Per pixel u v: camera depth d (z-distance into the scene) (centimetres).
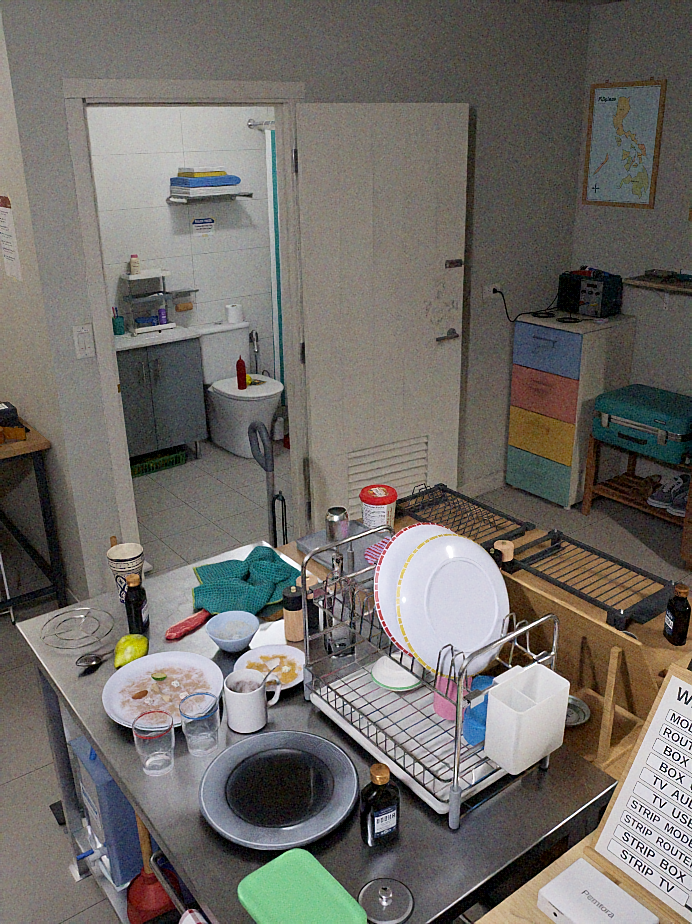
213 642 185.7
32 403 324.0
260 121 490.7
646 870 119.8
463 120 345.5
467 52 359.2
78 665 175.7
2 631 334.4
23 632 190.8
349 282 343.9
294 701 165.7
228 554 224.8
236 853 130.5
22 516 388.2
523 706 130.2
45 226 273.5
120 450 312.8
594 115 408.9
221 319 527.3
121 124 453.5
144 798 141.8
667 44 370.4
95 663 177.5
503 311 421.5
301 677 170.7
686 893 115.1
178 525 423.3
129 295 475.6
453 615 135.3
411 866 127.4
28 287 290.9
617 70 393.6
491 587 140.8
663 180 388.5
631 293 417.7
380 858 129.0
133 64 275.3
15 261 296.3
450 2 346.0
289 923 111.0
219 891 123.8
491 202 394.1
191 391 487.9
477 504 252.2
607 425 389.6
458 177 353.3
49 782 254.6
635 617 189.2
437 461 398.9
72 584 341.7
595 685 167.1
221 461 505.5
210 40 288.8
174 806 140.0
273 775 145.1
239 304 532.1
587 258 434.1
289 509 438.7
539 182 410.1
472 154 378.1
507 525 246.6
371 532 162.6
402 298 359.2
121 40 270.7
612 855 123.9
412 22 337.4
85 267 284.8
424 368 377.2
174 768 148.6
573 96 407.1
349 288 344.8
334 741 154.5
